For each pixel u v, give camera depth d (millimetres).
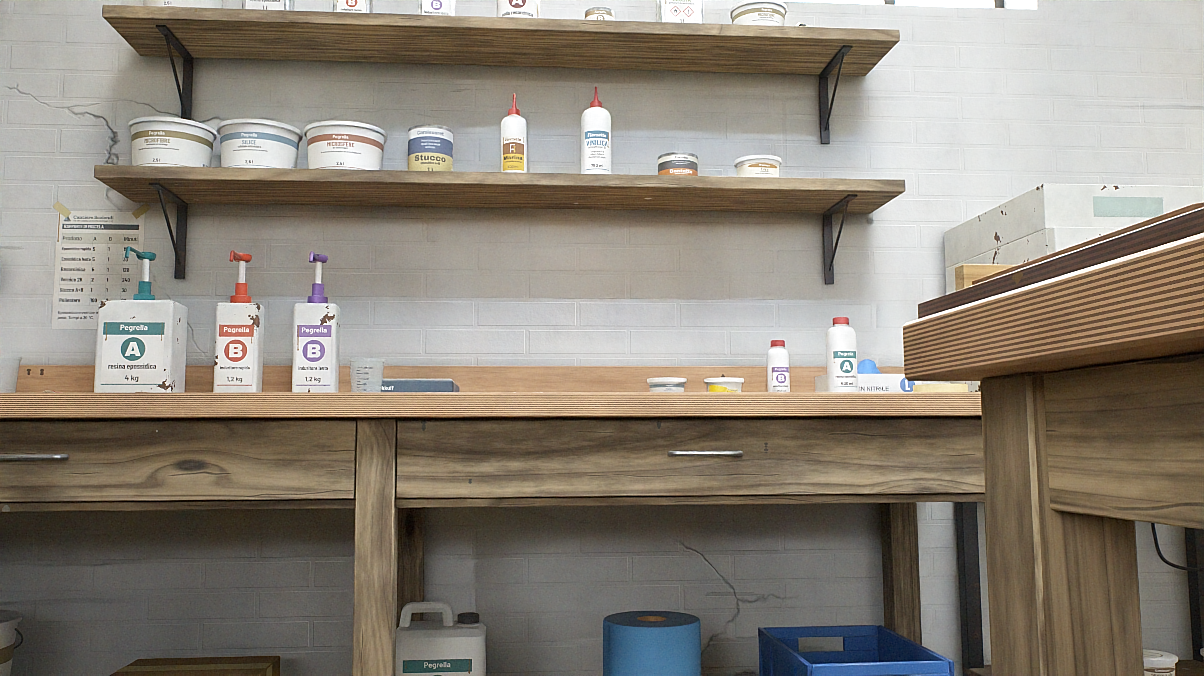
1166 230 459
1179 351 505
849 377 2228
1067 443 621
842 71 2648
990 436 700
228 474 1798
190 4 2352
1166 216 512
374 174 2300
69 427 1784
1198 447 502
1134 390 554
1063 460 625
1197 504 502
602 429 1864
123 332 2277
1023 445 655
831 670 1950
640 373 2525
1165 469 527
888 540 2482
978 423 1927
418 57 2538
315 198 2449
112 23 2323
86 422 1787
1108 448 578
